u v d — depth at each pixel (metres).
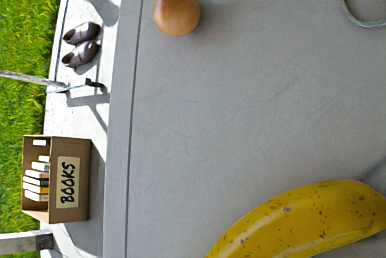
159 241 0.217
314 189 0.132
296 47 0.170
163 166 0.220
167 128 0.221
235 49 0.193
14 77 1.303
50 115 1.798
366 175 0.142
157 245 0.217
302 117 0.165
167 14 0.190
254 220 0.143
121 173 0.246
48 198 1.382
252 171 0.180
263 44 0.182
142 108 0.238
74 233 1.553
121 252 0.240
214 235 0.191
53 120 1.767
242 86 0.188
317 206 0.125
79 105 1.606
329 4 0.159
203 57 0.208
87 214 1.483
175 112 0.218
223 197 0.189
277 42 0.177
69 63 1.594
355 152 0.146
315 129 0.160
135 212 0.233
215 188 0.193
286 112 0.170
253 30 0.187
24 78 1.342
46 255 1.734
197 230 0.198
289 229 0.129
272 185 0.172
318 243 0.125
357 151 0.146
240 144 0.186
